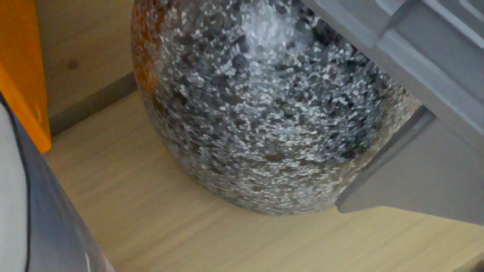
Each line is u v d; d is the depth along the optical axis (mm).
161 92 183
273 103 171
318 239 214
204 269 213
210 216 220
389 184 146
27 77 222
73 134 235
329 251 212
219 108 175
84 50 247
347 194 171
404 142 127
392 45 107
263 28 166
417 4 111
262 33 166
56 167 231
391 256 210
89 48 247
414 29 110
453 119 107
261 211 211
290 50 167
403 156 130
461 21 105
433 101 107
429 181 131
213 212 220
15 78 208
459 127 108
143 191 225
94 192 226
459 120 106
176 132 188
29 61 229
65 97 240
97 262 142
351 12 109
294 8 166
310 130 175
